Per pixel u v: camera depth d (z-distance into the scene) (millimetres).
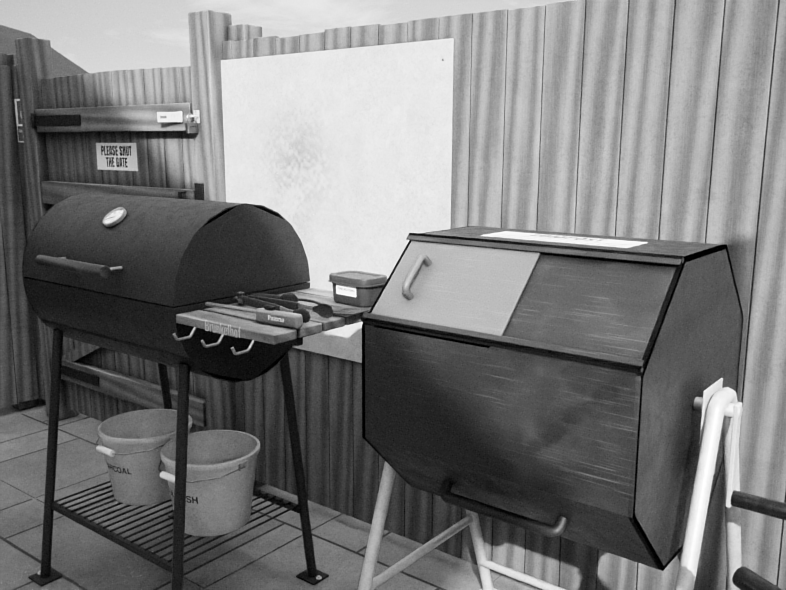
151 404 2974
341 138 2261
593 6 1757
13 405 3611
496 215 1988
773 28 1544
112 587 2152
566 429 1248
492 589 2096
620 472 1202
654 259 1263
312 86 2301
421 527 2295
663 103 1693
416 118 2089
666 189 1715
